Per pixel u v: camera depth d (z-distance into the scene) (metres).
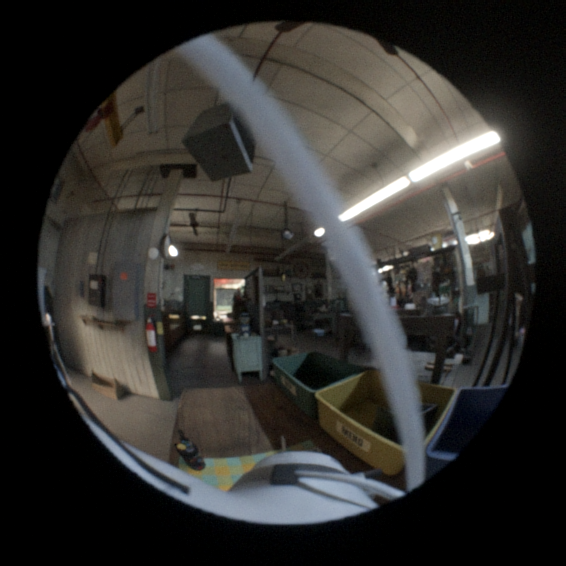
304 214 4.067
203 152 0.960
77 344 0.588
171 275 5.112
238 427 0.348
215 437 0.276
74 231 0.743
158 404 1.016
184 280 5.296
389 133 1.383
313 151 2.009
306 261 7.605
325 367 0.727
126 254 1.275
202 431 0.287
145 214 1.429
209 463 0.159
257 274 2.650
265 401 0.532
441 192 1.627
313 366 0.801
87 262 0.926
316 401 0.410
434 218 3.507
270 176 2.597
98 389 0.511
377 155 1.890
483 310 1.892
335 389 0.422
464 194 1.921
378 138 1.541
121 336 1.093
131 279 1.208
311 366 0.798
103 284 1.030
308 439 0.299
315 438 0.301
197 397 0.485
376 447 0.154
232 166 1.196
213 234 4.313
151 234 1.432
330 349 3.654
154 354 1.244
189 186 2.510
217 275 5.881
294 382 0.507
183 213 3.428
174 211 3.246
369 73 0.543
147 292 1.340
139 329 1.239
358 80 0.605
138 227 1.376
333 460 0.061
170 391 1.239
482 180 1.113
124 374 0.976
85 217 0.880
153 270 1.406
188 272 5.421
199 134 0.769
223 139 0.879
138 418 0.611
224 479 0.115
